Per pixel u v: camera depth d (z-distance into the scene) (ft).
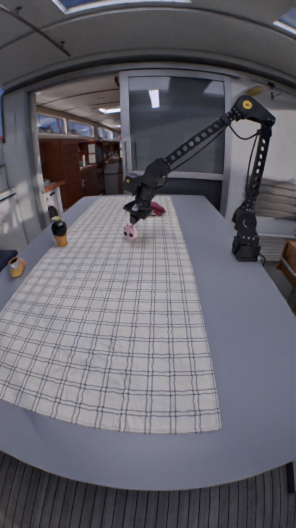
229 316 1.510
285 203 5.221
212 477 0.495
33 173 5.385
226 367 1.112
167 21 1.947
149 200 2.325
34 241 2.894
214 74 3.518
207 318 1.517
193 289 1.837
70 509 1.010
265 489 1.007
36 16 1.188
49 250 2.603
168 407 0.918
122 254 2.443
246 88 3.660
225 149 4.658
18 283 1.962
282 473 1.158
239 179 5.171
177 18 1.797
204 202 4.442
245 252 2.146
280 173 4.834
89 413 0.882
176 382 1.062
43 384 1.017
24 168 5.450
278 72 2.981
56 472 0.520
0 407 0.798
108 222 3.406
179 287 1.873
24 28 1.423
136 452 0.681
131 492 1.462
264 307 1.545
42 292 1.837
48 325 1.475
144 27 2.230
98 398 0.974
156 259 2.321
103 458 0.641
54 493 1.245
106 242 2.740
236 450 0.609
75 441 0.716
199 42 2.704
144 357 1.240
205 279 1.963
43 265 2.272
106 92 6.072
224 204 5.493
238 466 0.516
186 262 2.245
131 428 0.809
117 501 1.289
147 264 2.234
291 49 1.635
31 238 6.822
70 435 0.744
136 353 1.271
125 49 3.313
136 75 3.782
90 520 0.865
